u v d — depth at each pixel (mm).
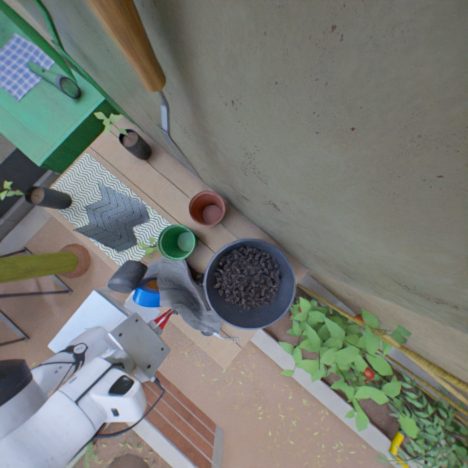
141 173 578
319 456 1257
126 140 509
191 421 1173
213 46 96
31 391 207
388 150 77
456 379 232
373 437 840
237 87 110
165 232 466
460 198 73
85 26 195
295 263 552
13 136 561
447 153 64
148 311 1033
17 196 1292
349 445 1259
